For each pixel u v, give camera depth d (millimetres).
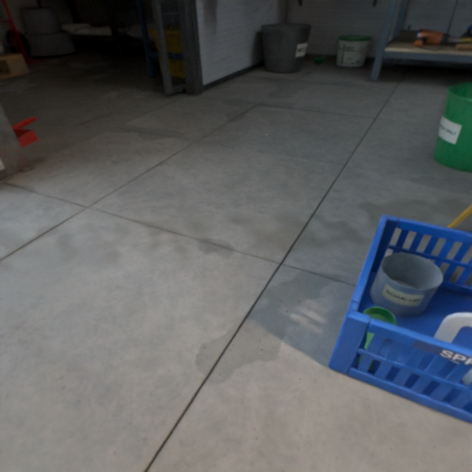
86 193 1088
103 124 1617
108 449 490
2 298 730
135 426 514
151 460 480
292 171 1183
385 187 1080
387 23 1966
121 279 769
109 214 986
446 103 1115
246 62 2410
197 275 774
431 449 481
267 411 528
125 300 718
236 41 2208
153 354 613
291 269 784
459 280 689
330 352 608
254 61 2510
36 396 555
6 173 1180
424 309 671
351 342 507
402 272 717
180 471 466
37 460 481
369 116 1635
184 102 1885
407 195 1038
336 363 559
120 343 633
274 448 486
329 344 622
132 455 483
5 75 2460
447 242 649
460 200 1009
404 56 2033
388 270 715
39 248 866
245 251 839
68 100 1965
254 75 2387
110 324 669
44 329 662
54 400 549
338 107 1758
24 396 556
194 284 752
